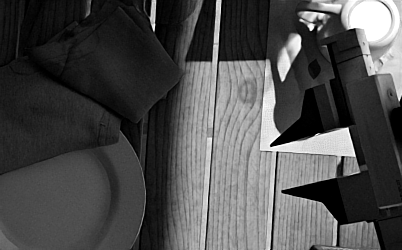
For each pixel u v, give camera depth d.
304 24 0.878
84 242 0.863
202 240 1.585
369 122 0.517
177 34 0.878
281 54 0.877
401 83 0.875
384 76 0.520
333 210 0.608
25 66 0.866
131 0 0.879
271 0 0.879
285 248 0.869
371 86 0.514
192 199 0.871
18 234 0.863
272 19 0.878
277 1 0.879
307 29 0.878
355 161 0.873
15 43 0.878
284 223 0.870
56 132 0.838
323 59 0.877
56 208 0.865
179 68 0.863
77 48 0.852
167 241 0.869
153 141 0.873
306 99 0.615
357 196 0.593
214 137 0.874
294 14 0.878
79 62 0.851
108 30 0.861
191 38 0.878
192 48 0.877
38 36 0.877
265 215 0.870
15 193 0.865
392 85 0.526
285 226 0.870
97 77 0.848
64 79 0.853
